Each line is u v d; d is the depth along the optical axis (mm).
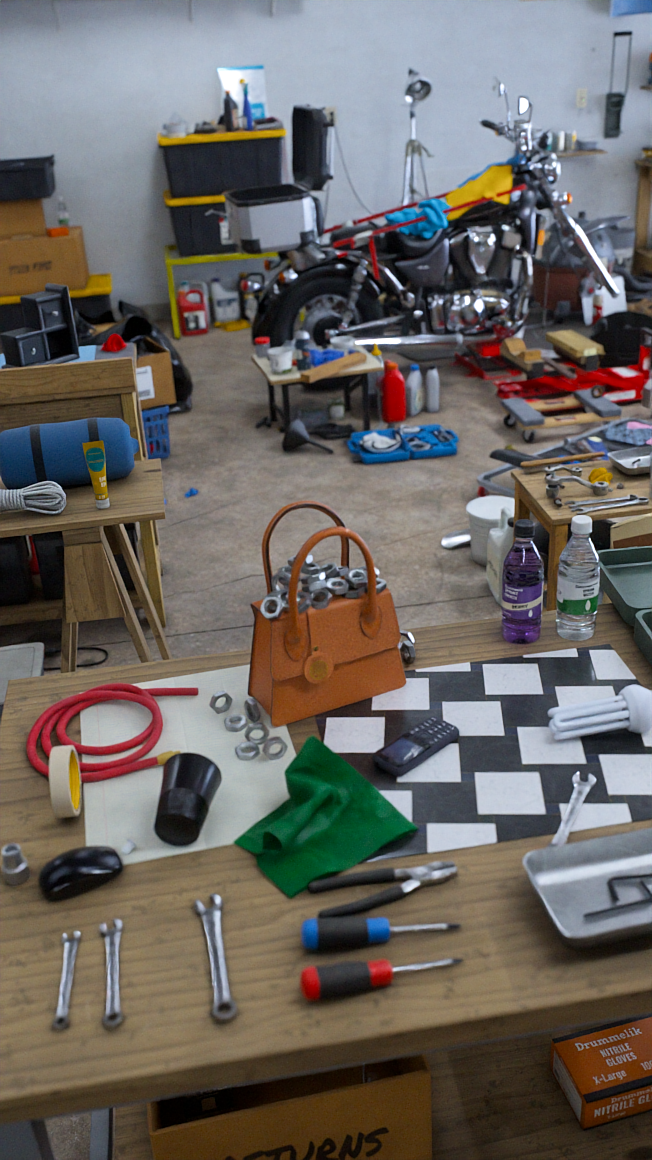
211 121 6780
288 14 6792
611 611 1844
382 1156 1597
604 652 1726
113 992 1164
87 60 6733
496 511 3849
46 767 1517
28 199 6649
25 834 1411
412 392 5347
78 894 1304
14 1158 1152
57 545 3489
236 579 3922
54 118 6850
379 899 1256
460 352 6352
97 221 7165
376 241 5514
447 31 6979
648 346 5423
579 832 1356
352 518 4344
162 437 5016
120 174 7058
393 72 7038
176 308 7500
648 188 7554
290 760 1521
